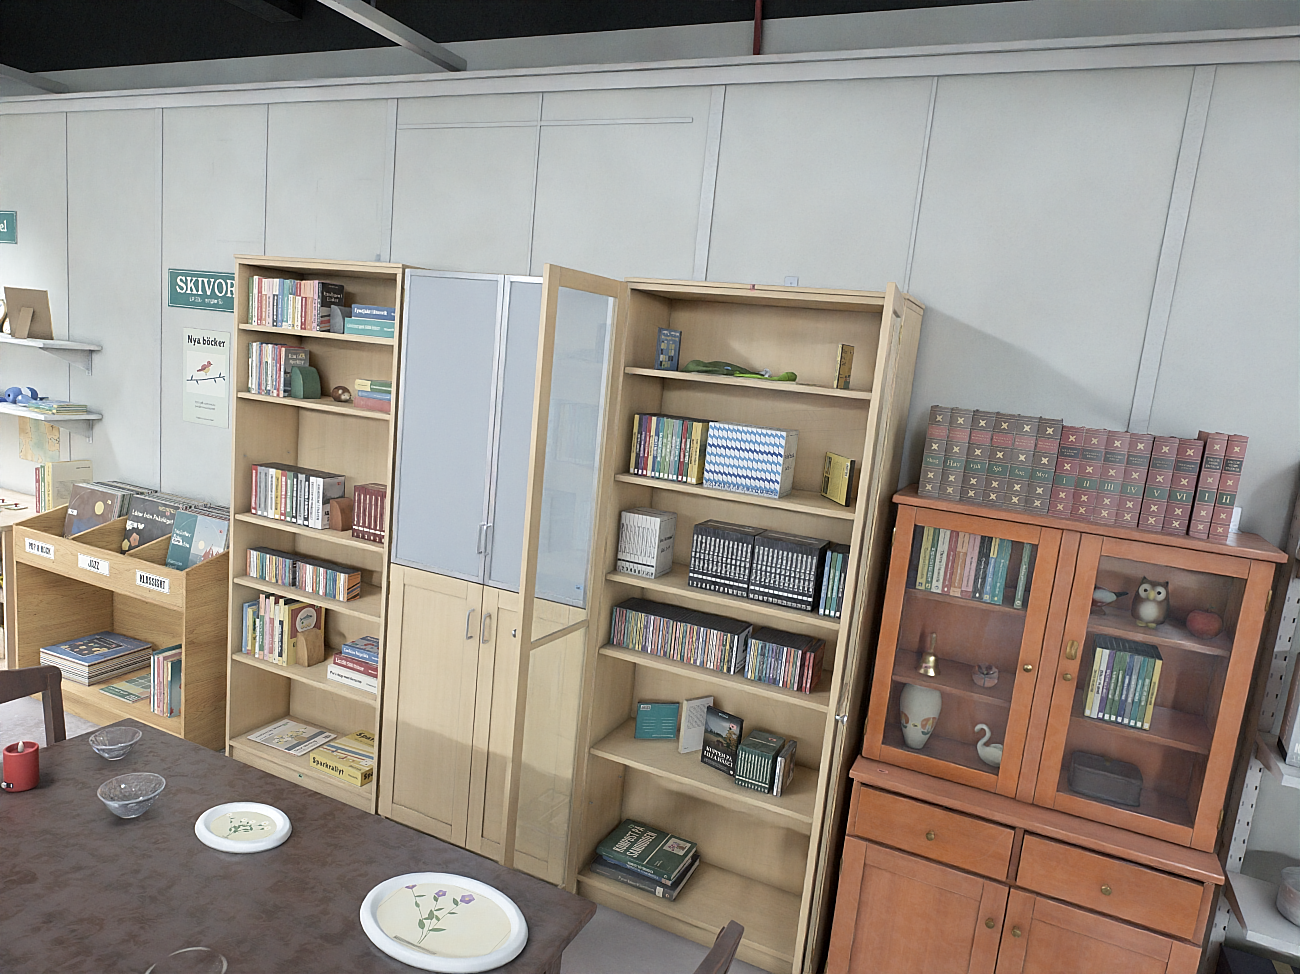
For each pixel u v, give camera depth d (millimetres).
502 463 2795
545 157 2996
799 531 2731
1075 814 2191
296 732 3629
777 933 2657
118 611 4237
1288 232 2138
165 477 4018
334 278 3434
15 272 4338
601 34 3449
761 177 2682
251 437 3394
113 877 1612
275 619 3397
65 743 2079
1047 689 2188
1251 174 2157
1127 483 2114
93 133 3979
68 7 4778
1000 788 2263
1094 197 2307
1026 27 2814
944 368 2513
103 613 4210
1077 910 2129
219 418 3819
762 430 2477
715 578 2593
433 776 3061
